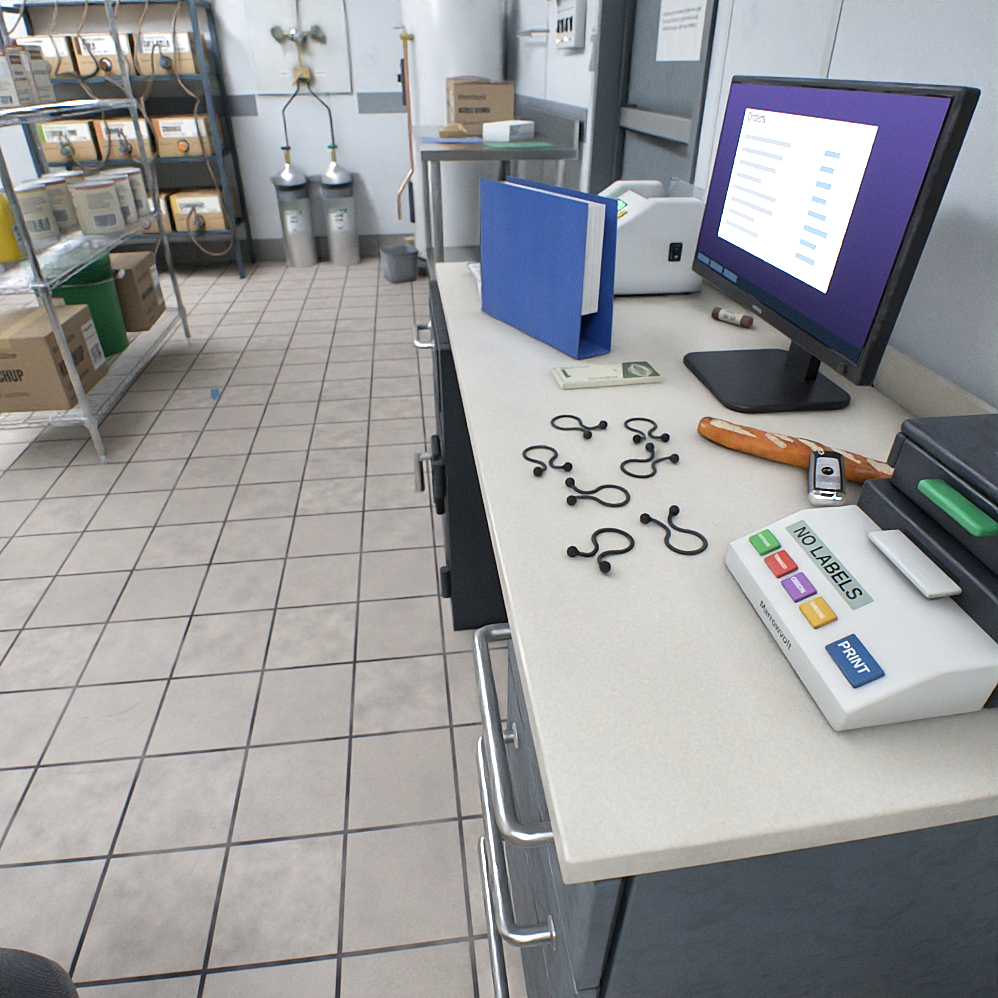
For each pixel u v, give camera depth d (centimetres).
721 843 41.2
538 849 69.9
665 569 63.1
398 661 152.9
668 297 136.0
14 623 162.1
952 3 81.9
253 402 268.7
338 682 147.6
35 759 130.0
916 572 51.1
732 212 99.7
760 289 92.5
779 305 88.0
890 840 45.5
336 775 128.2
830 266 77.2
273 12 384.1
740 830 41.4
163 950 101.6
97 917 105.4
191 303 380.5
